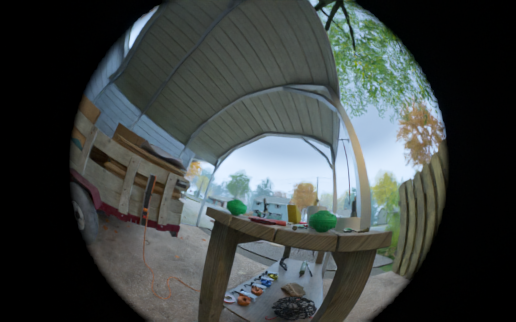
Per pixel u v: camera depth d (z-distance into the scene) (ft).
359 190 1.300
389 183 36.015
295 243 0.639
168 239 3.453
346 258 0.474
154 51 1.910
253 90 5.709
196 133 7.842
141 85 3.341
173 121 6.867
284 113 6.426
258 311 0.681
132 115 4.816
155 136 7.528
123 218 1.029
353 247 0.407
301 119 6.146
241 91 6.159
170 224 2.361
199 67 4.343
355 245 0.406
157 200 2.155
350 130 1.805
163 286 0.786
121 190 1.194
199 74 4.761
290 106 5.656
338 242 0.496
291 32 1.685
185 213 11.530
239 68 4.454
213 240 1.144
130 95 2.926
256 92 5.567
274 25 1.625
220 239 1.108
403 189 1.832
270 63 3.599
